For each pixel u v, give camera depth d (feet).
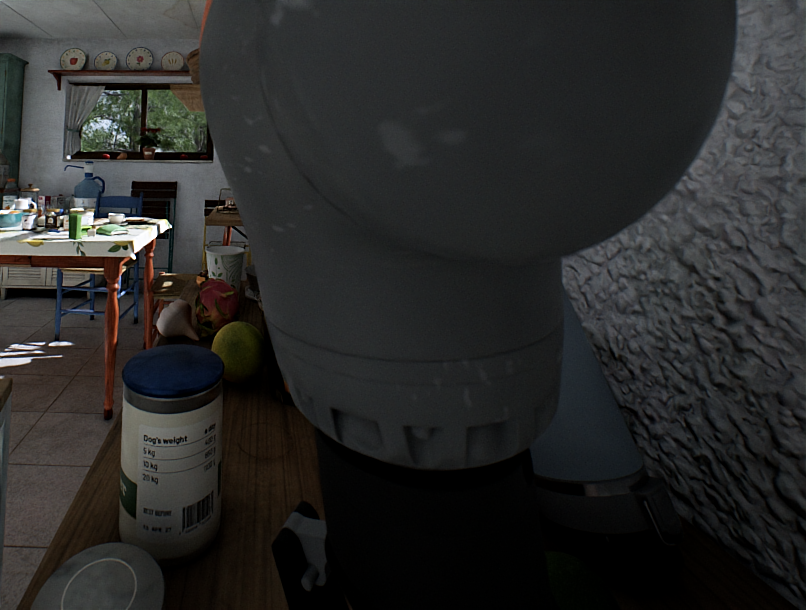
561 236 0.266
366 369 0.385
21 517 4.276
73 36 13.070
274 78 0.286
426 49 0.229
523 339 0.370
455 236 0.263
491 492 0.406
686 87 0.247
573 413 0.973
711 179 1.052
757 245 0.957
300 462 1.265
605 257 1.360
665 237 1.166
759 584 0.903
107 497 1.122
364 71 0.240
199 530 0.949
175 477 0.935
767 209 0.941
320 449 0.505
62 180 12.878
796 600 0.885
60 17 11.441
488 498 0.405
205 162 12.737
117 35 12.851
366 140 0.249
